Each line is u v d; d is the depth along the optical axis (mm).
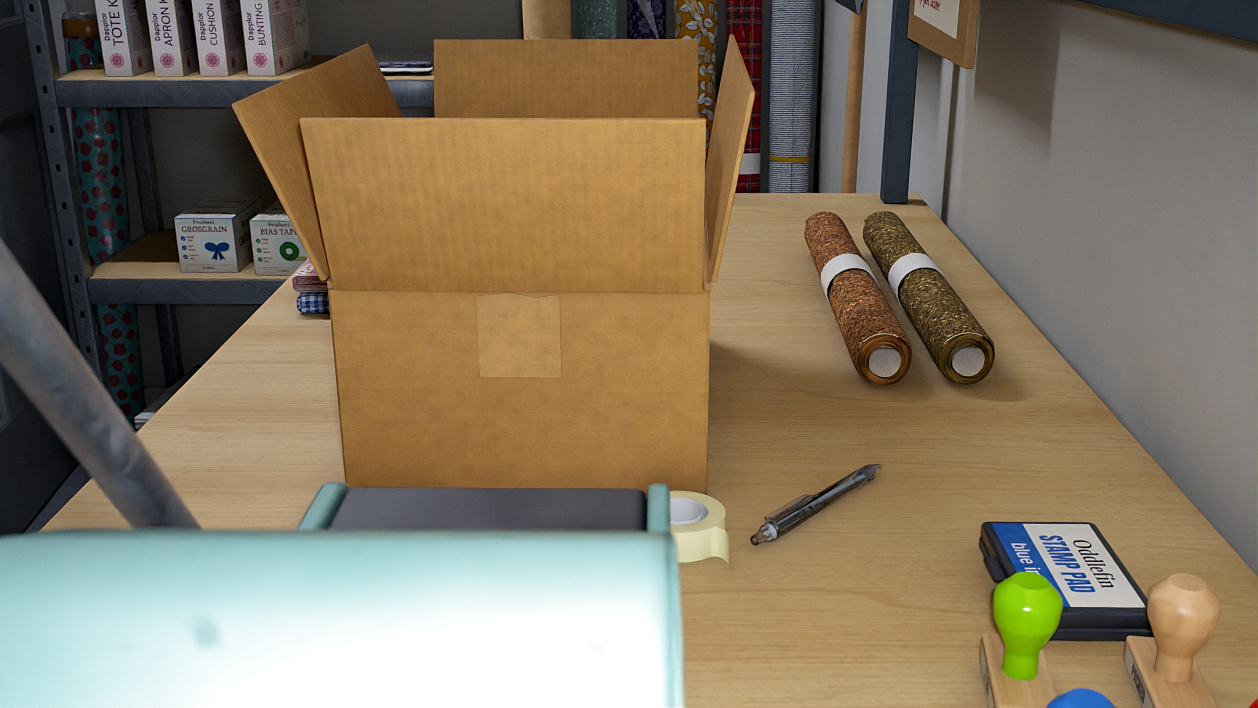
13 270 241
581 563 203
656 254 717
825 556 721
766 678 609
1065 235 1098
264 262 2546
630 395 761
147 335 3058
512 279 732
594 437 771
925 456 850
